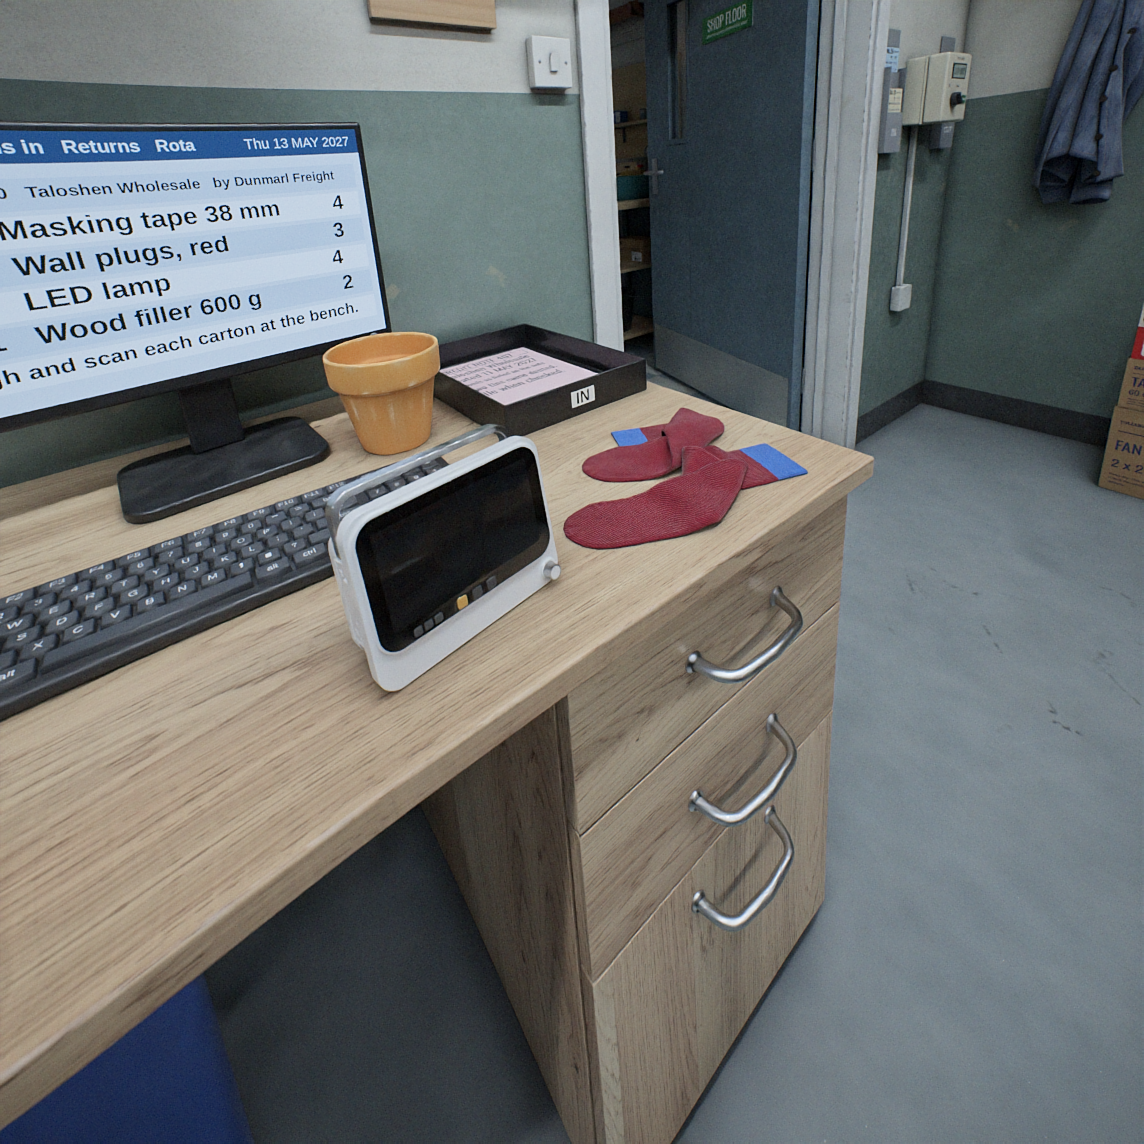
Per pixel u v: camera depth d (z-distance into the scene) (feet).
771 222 6.825
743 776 2.055
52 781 1.146
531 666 1.300
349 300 2.596
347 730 1.182
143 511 1.998
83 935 0.913
